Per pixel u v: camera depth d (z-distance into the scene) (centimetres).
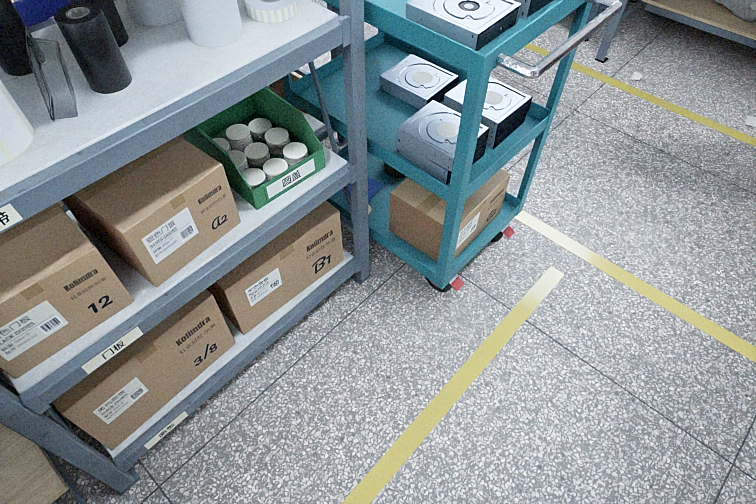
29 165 69.0
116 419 112.9
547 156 197.1
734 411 136.5
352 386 140.1
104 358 93.9
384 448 130.1
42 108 76.4
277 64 86.2
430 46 94.4
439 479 125.7
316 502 122.5
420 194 143.2
